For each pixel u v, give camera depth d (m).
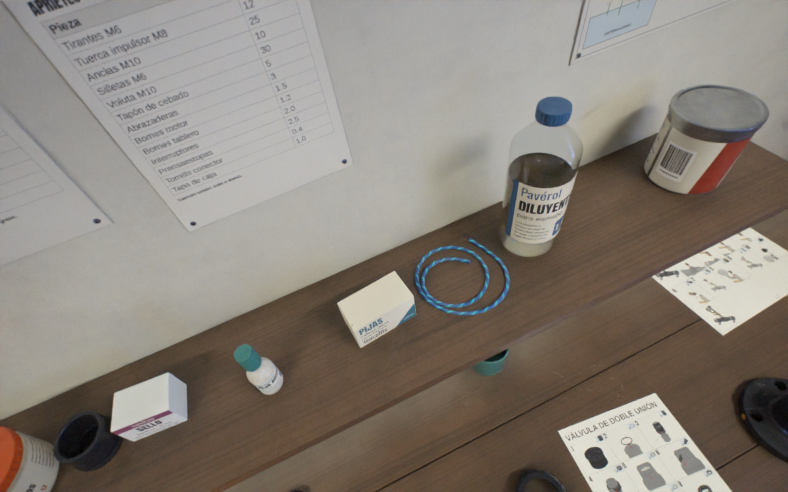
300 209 0.532
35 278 0.446
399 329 0.568
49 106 0.342
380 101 0.468
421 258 0.640
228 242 0.521
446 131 0.540
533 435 0.786
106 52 0.330
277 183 0.485
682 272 0.955
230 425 0.517
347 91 0.443
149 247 0.478
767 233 0.988
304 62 0.400
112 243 0.455
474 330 0.551
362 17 0.395
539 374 0.856
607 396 0.810
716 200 0.627
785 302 0.876
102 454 0.501
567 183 0.496
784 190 0.620
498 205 0.686
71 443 0.514
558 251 0.611
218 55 0.365
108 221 0.432
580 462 0.746
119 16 0.317
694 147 0.581
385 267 0.639
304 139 0.459
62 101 0.343
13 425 0.561
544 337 0.905
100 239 0.445
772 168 0.650
